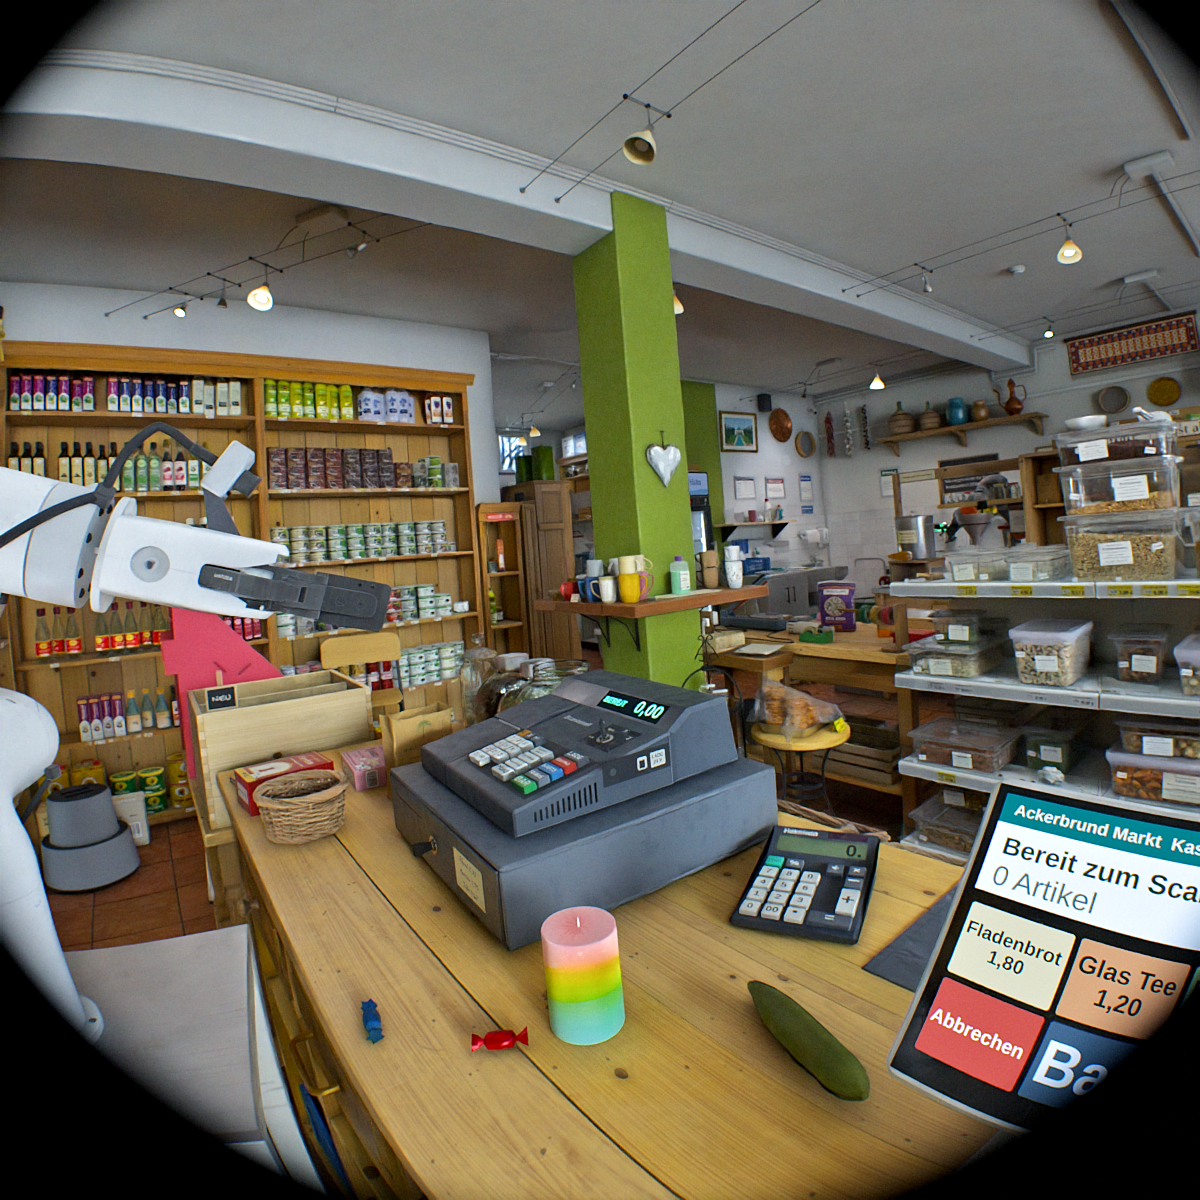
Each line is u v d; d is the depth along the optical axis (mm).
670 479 2973
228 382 3712
